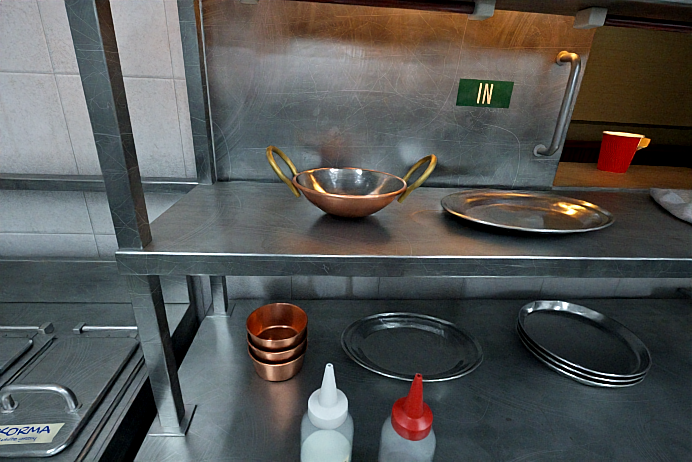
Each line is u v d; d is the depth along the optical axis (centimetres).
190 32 50.7
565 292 84.3
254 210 48.9
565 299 81.8
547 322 69.3
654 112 214.7
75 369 52.9
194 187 58.1
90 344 58.1
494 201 56.8
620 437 48.5
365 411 50.7
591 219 49.7
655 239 46.1
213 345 61.9
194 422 47.7
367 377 56.8
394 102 60.8
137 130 62.9
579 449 46.6
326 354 61.2
